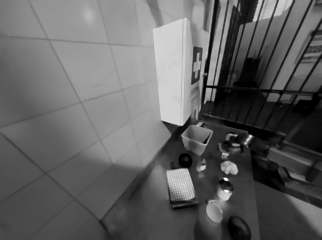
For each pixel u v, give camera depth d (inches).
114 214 19.41
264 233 37.94
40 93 8.83
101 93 13.06
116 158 17.50
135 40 15.49
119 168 18.61
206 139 32.77
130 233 17.82
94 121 13.11
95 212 16.36
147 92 20.39
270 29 187.58
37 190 10.05
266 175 55.67
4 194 8.42
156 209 20.40
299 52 105.12
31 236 10.44
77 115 11.43
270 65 161.55
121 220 19.45
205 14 48.01
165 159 30.69
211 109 132.47
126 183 21.22
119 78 14.68
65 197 12.26
